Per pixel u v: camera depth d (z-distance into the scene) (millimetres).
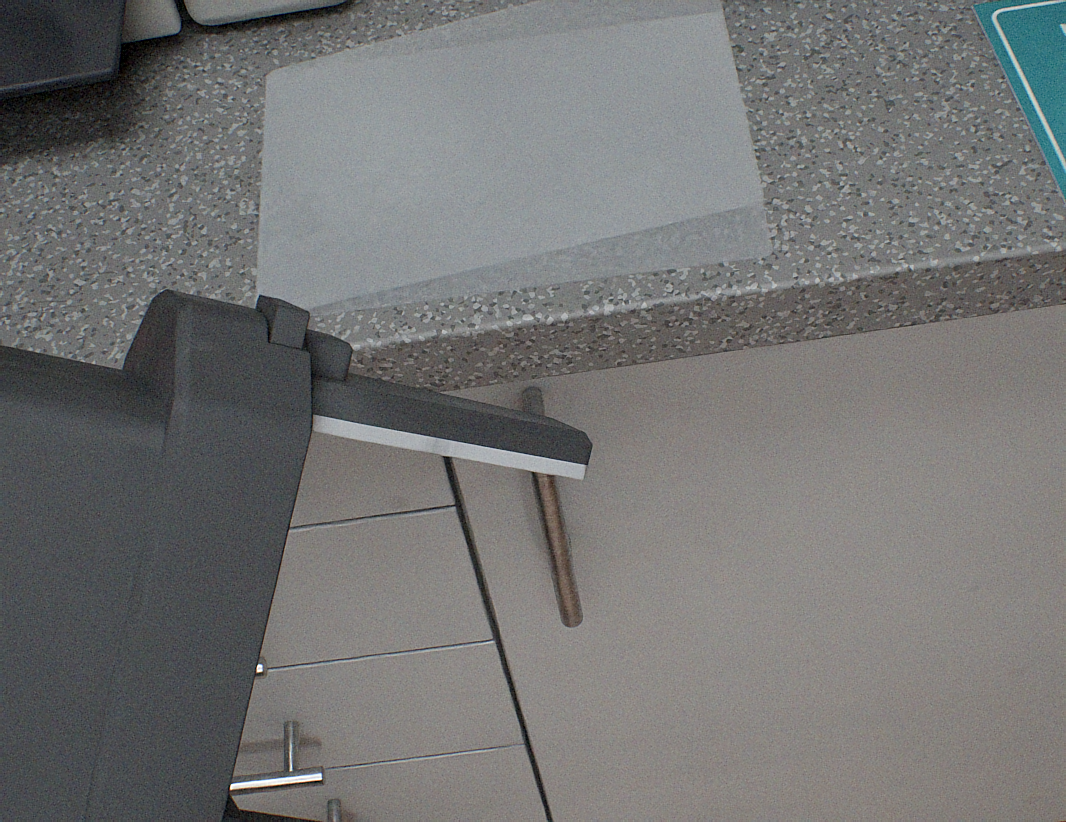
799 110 734
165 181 753
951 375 802
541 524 798
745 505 877
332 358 303
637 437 819
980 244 677
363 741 1057
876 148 715
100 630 276
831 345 775
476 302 688
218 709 284
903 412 823
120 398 278
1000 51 742
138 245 731
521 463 316
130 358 316
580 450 322
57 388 273
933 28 756
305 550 873
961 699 1091
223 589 281
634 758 1114
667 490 859
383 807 1142
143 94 791
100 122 783
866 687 1062
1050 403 829
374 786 1113
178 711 281
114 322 705
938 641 1021
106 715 278
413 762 1088
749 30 769
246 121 770
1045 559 954
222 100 781
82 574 274
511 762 1101
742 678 1035
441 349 688
